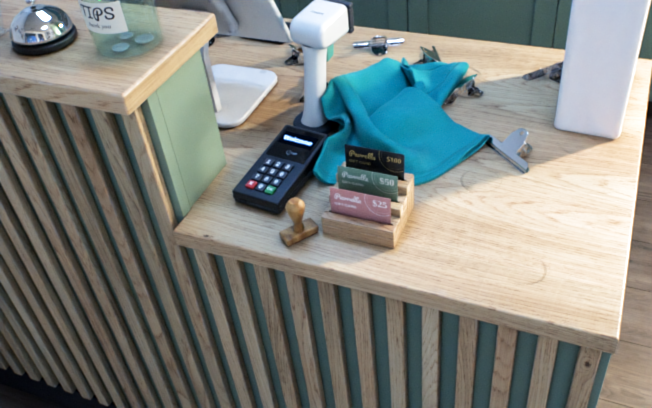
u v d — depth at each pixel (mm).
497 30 2325
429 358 964
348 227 924
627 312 1742
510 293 843
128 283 1181
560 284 847
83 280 1222
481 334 913
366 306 943
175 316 1162
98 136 956
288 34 1140
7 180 1090
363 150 933
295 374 1164
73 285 1231
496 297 840
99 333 1315
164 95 902
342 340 1032
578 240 902
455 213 960
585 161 1023
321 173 1022
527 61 1252
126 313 1222
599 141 1057
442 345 960
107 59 880
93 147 960
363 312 954
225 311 1098
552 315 812
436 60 1249
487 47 1302
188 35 914
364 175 919
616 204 948
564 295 834
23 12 896
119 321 1260
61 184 1056
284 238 930
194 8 1101
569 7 2175
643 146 2243
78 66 872
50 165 1027
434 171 1025
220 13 1093
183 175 979
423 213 965
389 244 915
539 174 1009
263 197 981
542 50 1278
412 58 1293
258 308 1078
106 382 1452
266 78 1255
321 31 1028
